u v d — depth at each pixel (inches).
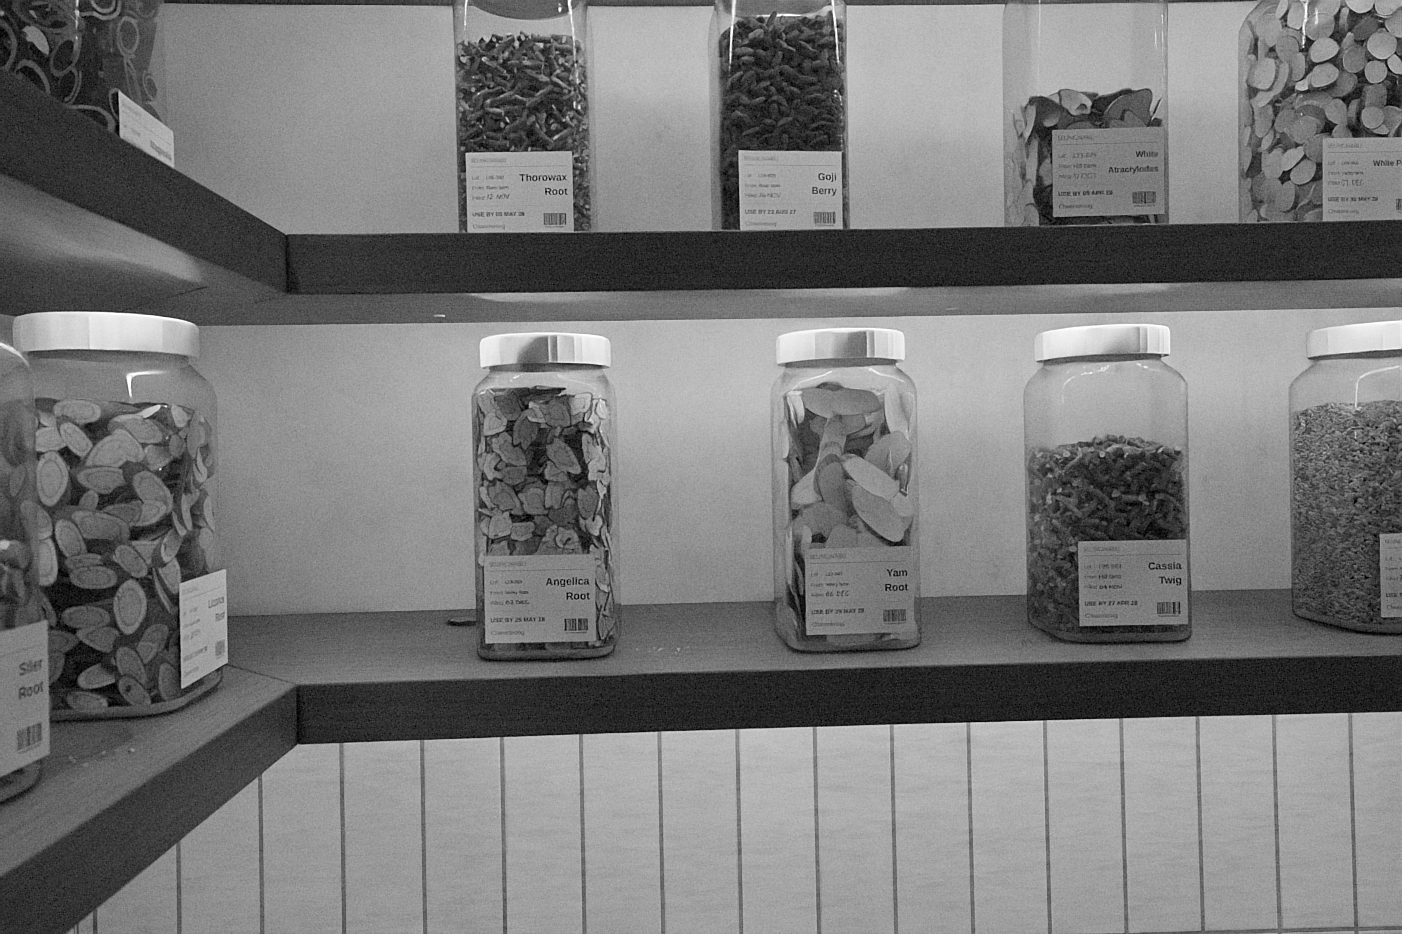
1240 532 36.12
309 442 34.72
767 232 24.28
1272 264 24.80
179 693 21.74
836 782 35.59
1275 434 36.15
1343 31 27.62
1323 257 24.86
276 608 34.72
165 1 34.21
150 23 24.29
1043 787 35.92
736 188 27.40
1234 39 35.96
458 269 23.97
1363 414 27.44
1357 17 27.80
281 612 34.73
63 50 22.06
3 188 14.30
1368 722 36.38
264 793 34.76
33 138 14.23
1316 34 27.67
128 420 21.05
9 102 13.73
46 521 20.81
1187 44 35.89
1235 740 36.19
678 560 35.29
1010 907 35.89
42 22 24.22
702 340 35.26
